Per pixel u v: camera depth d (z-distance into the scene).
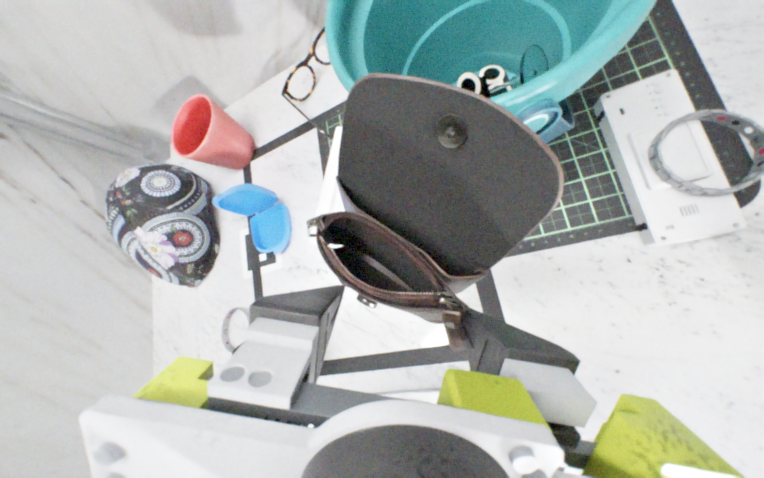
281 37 0.441
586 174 0.285
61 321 0.453
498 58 0.310
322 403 0.074
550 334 0.284
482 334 0.114
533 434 0.059
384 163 0.117
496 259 0.114
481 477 0.051
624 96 0.265
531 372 0.088
